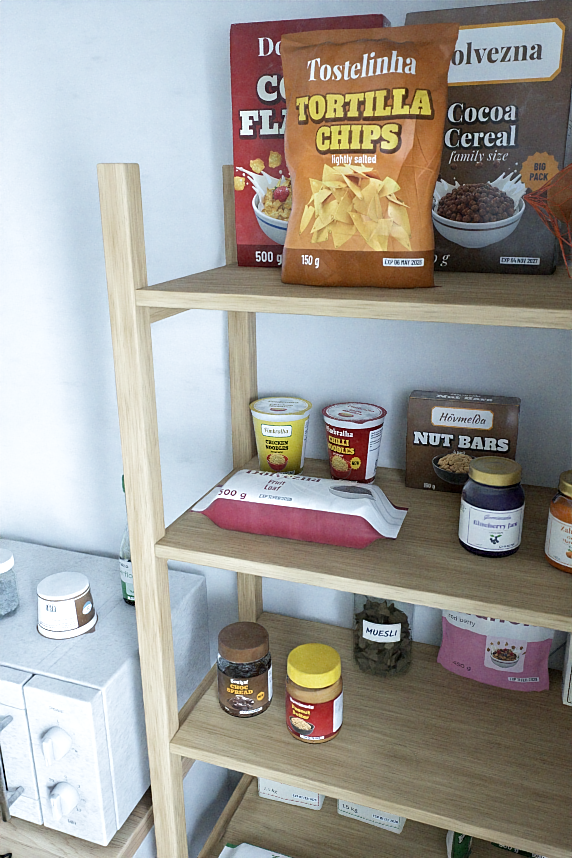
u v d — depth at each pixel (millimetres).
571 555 826
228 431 1252
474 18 831
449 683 1126
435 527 953
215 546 911
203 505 955
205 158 1118
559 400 1048
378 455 1082
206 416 1258
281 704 1086
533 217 869
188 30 1067
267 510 898
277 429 1070
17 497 1467
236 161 959
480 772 959
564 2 794
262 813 1285
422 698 1095
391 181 751
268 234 977
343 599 1276
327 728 1000
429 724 1044
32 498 1454
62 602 1129
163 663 977
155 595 940
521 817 892
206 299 789
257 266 996
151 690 994
